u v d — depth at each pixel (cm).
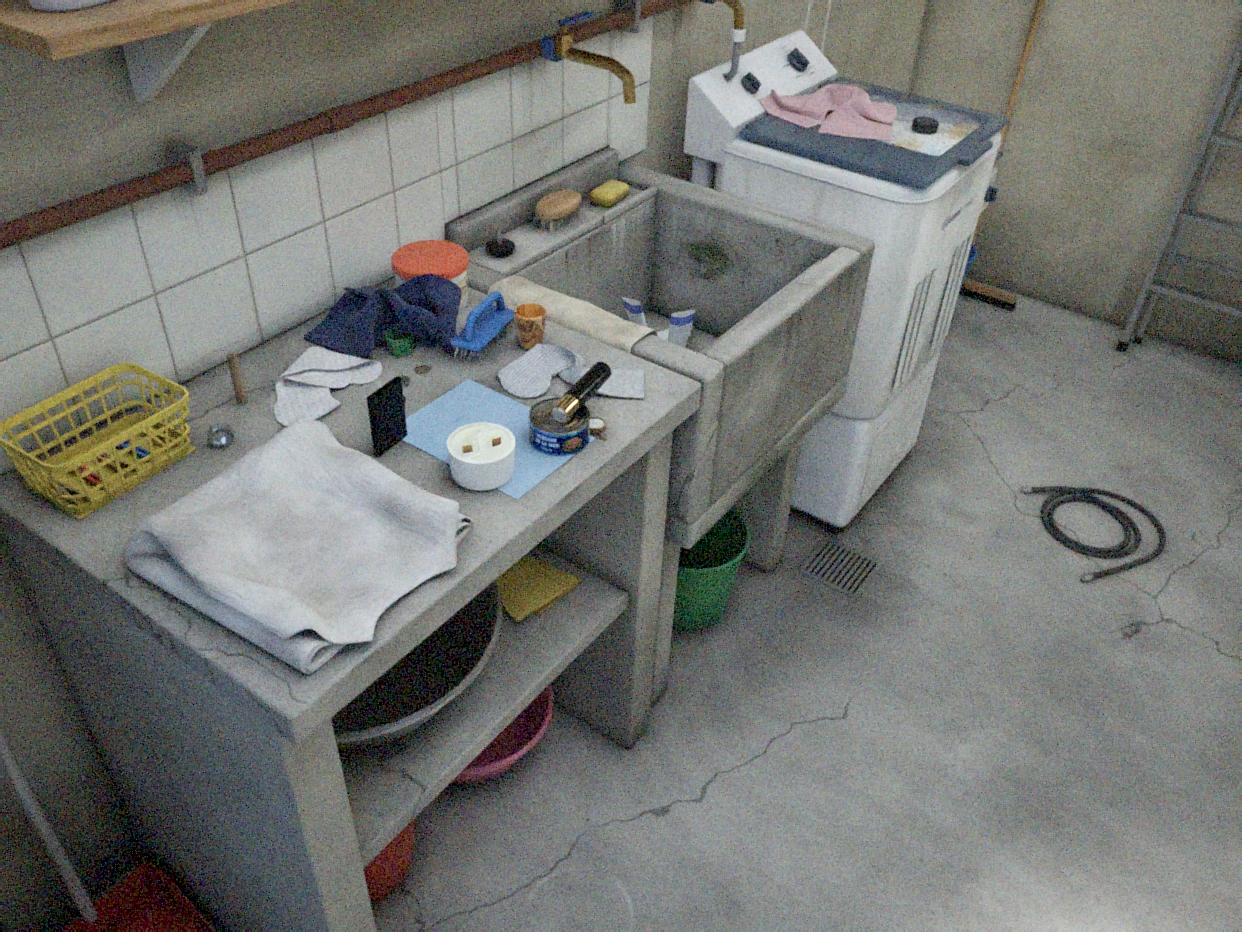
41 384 133.3
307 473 128.8
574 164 208.6
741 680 222.2
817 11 272.8
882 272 214.1
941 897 184.7
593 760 204.8
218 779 132.9
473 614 166.7
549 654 169.0
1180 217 309.0
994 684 223.9
